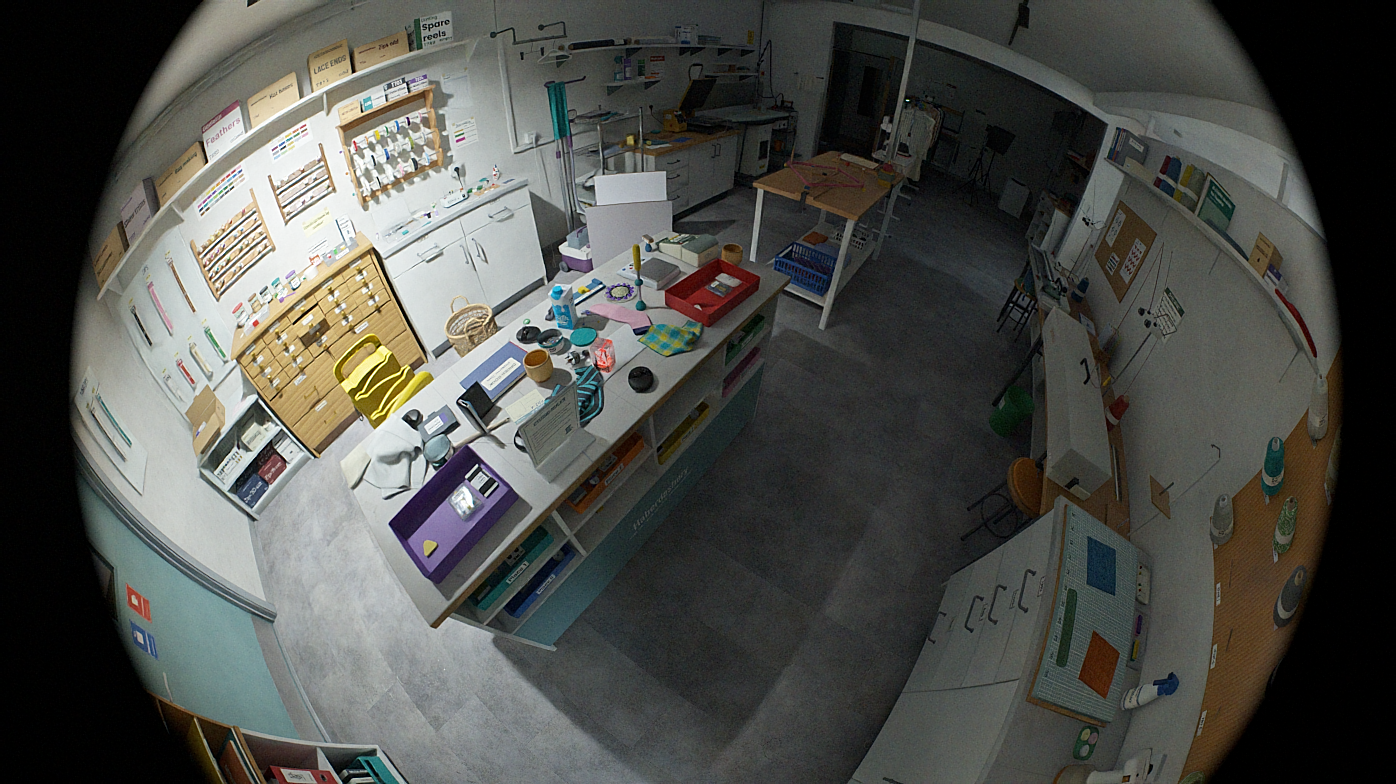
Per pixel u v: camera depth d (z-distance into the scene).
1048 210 3.526
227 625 0.558
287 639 0.940
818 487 1.857
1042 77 2.225
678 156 3.127
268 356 1.218
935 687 0.926
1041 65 2.132
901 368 2.434
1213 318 0.588
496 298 2.537
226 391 1.151
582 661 1.280
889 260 3.414
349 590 1.262
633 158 3.030
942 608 1.296
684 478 1.583
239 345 1.024
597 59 2.453
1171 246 0.932
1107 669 0.456
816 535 1.691
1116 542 0.704
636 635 1.374
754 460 1.951
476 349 1.130
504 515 0.785
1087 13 0.572
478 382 0.932
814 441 2.037
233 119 0.491
